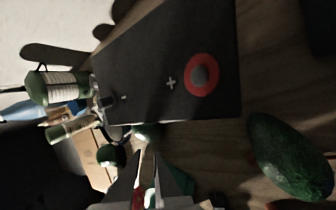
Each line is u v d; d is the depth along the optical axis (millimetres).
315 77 142
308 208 178
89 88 367
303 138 121
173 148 286
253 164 194
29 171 1864
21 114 381
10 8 170
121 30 278
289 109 161
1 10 168
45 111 432
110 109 127
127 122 120
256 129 151
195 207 63
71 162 928
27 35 221
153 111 98
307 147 114
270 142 133
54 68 365
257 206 217
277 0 142
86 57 377
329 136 148
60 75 304
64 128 345
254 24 158
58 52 301
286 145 121
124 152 403
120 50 100
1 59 251
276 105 167
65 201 2197
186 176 277
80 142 572
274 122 140
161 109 93
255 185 209
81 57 366
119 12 255
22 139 1862
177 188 93
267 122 144
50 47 274
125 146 392
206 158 246
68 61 359
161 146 305
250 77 175
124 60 100
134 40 90
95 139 493
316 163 107
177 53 75
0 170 1628
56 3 188
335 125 143
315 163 107
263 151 138
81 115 508
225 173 233
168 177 104
